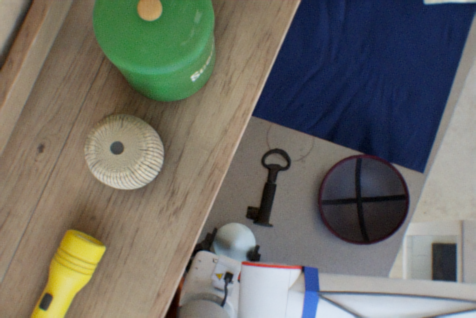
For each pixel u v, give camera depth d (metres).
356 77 1.292
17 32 0.688
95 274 0.739
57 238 0.743
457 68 1.294
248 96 0.760
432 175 2.157
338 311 0.864
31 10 0.668
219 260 0.978
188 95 0.751
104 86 0.761
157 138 0.703
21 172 0.751
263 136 1.281
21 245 0.742
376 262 1.256
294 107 1.285
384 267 1.255
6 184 0.750
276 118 1.283
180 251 0.742
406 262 1.924
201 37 0.622
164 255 0.741
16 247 0.743
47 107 0.759
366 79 1.292
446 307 0.873
